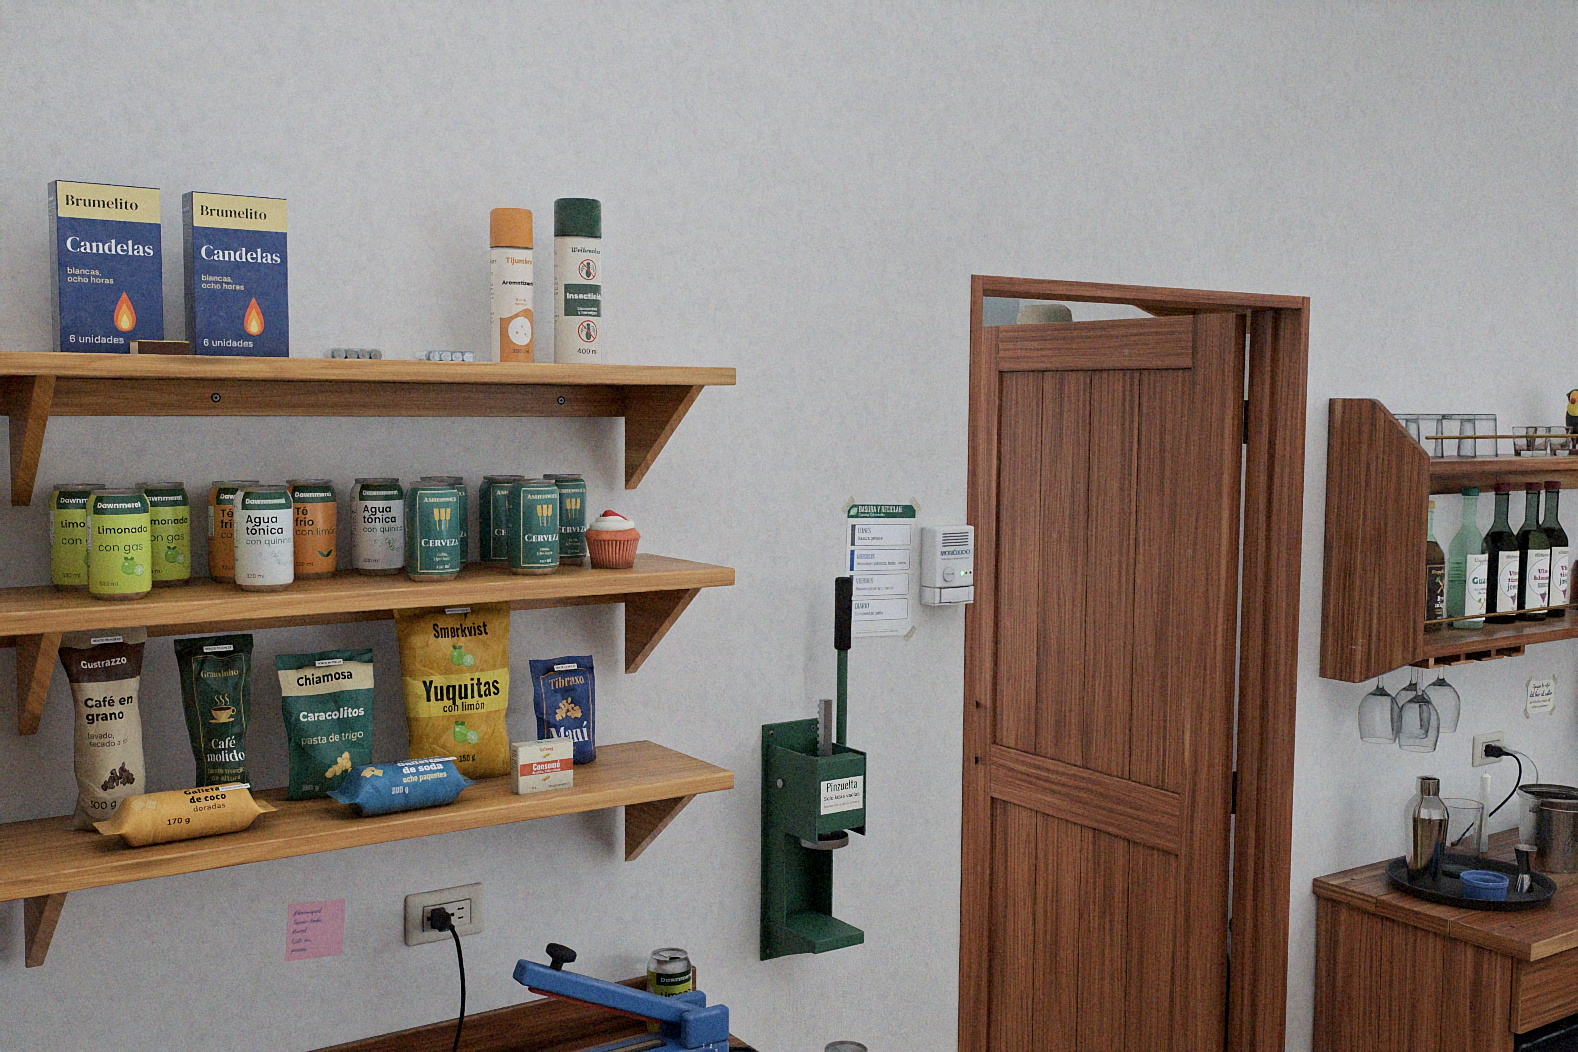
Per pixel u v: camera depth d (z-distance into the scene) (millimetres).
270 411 2002
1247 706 3286
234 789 1835
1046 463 3706
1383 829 3413
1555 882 3271
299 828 1865
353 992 2143
